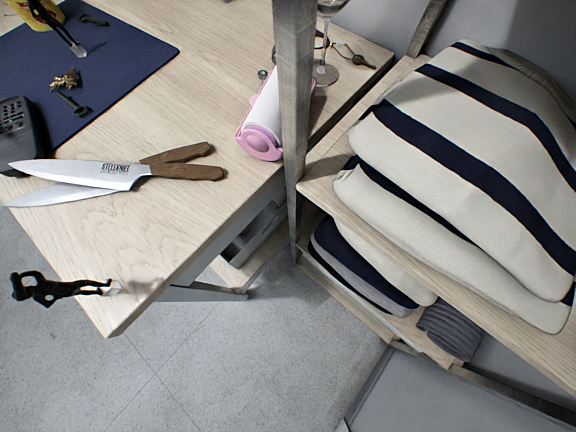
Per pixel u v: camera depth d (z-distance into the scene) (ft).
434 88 0.768
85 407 2.982
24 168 1.103
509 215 0.625
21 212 1.104
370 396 2.772
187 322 3.346
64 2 1.761
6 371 3.148
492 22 1.123
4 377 3.122
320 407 2.944
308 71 0.582
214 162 1.197
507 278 0.719
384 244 0.950
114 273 0.987
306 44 0.511
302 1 0.426
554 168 0.740
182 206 1.103
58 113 1.325
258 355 3.174
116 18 1.671
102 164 1.127
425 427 1.816
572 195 0.761
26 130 1.196
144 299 0.946
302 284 3.524
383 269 1.403
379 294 1.695
